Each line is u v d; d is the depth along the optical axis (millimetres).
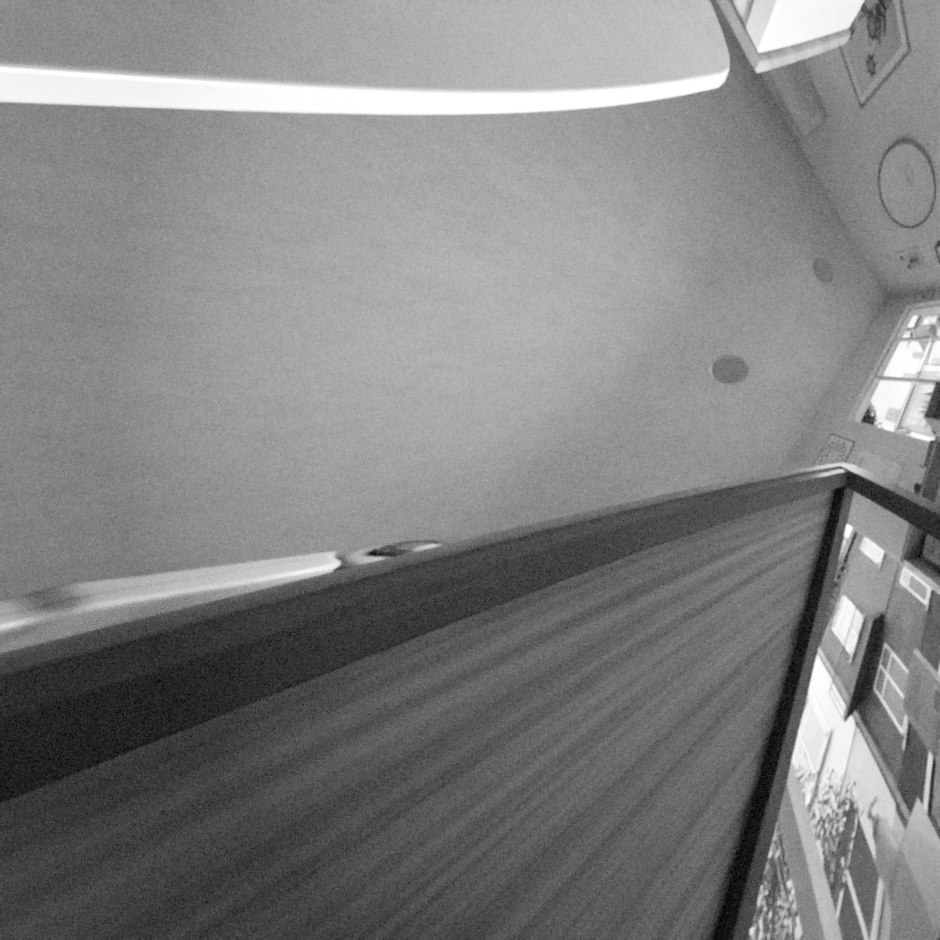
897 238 3030
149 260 1077
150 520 1103
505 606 192
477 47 228
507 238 1378
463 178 1326
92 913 155
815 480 355
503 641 195
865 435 2292
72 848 150
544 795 224
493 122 1382
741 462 2247
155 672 135
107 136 1066
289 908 177
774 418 2482
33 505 1049
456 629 183
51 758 132
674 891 308
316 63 198
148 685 135
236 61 189
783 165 2450
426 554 175
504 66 234
